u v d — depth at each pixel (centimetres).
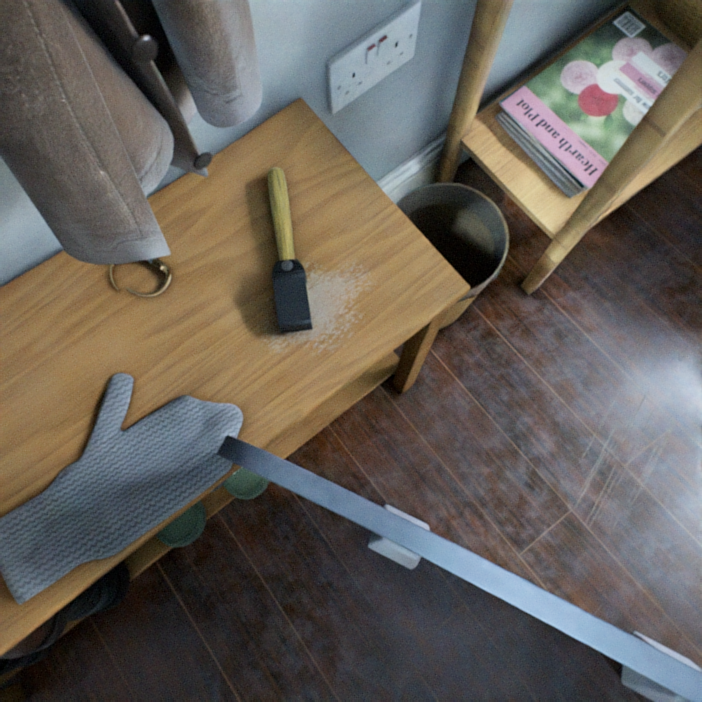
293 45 67.8
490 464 108.1
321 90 77.3
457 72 97.6
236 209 67.4
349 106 84.3
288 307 61.1
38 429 60.7
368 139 95.2
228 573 103.6
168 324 63.6
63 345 63.1
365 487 107.2
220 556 104.4
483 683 98.7
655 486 106.8
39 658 91.3
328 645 100.3
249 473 98.1
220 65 38.3
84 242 44.7
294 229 66.7
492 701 98.0
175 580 103.5
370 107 88.2
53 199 40.2
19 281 65.2
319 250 65.9
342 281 64.8
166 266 64.7
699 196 122.5
